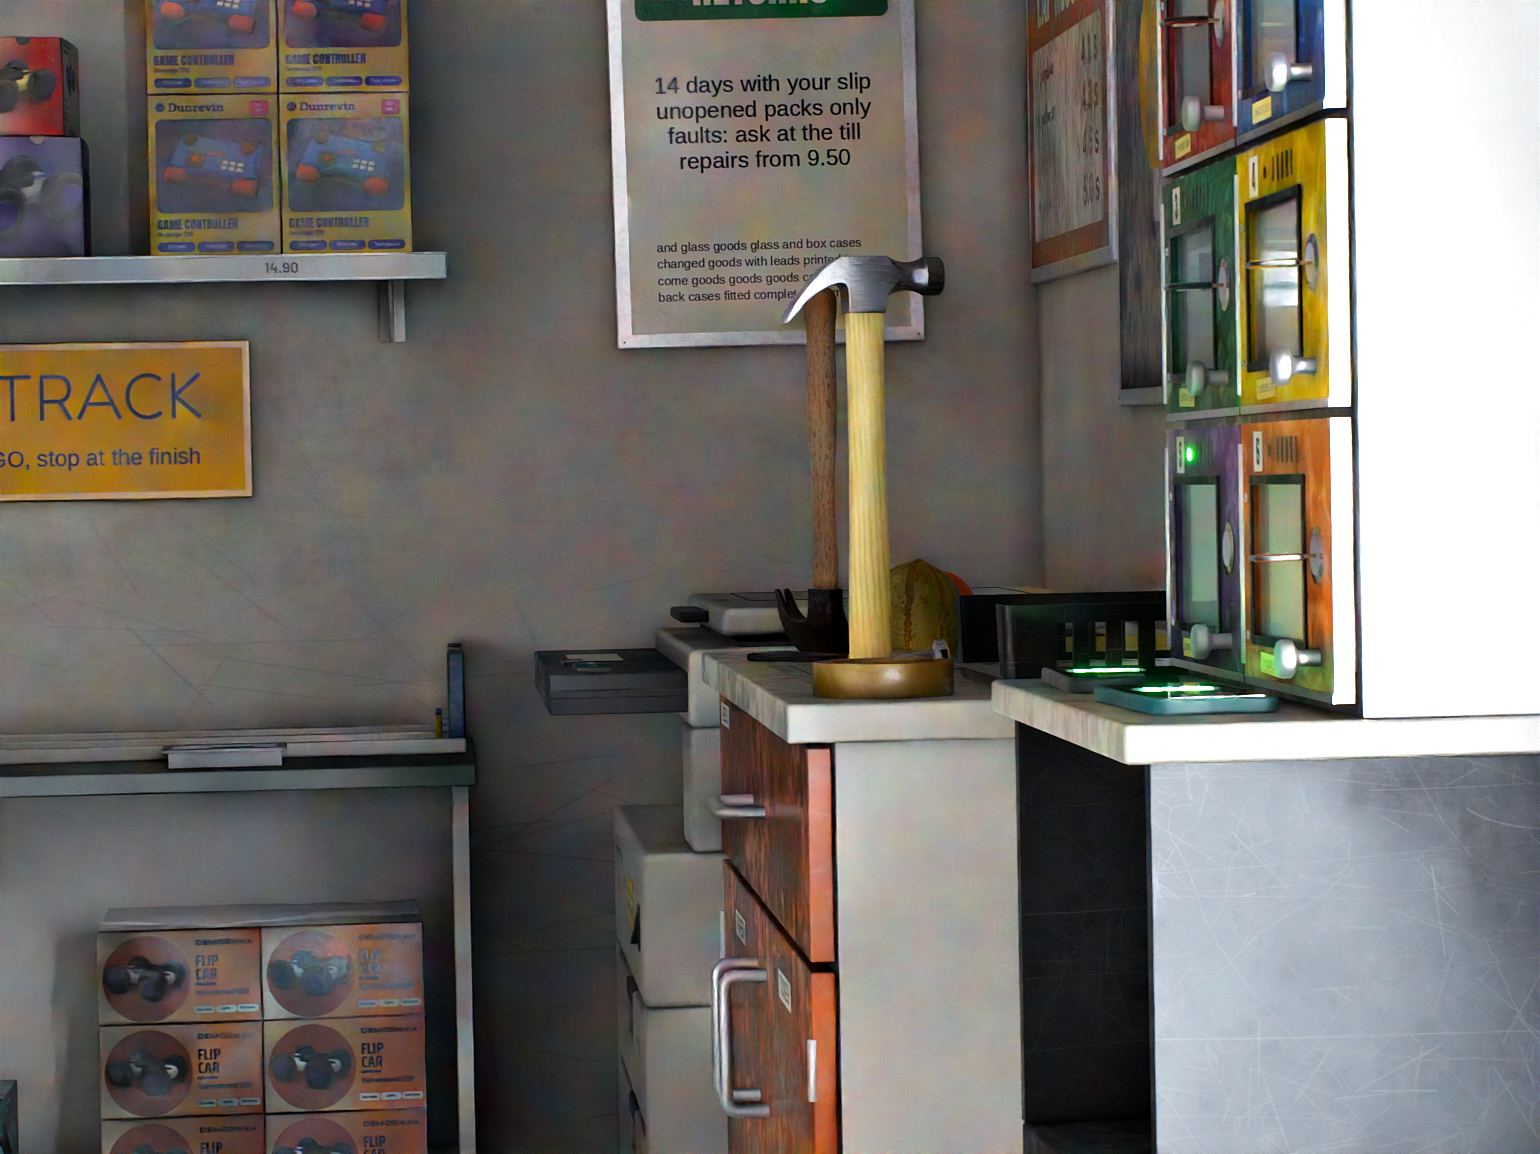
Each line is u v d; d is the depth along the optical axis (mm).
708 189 4854
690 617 3877
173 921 4529
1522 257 2104
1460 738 2102
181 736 4787
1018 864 2577
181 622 4823
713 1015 3154
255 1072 4455
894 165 4875
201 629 4825
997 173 4901
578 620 4867
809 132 4864
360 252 4661
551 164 4850
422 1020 4478
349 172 4658
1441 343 2101
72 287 4800
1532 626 2110
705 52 4850
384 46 4657
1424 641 2104
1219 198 2387
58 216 4608
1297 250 2168
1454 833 2108
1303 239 2160
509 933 4869
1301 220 2163
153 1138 4442
